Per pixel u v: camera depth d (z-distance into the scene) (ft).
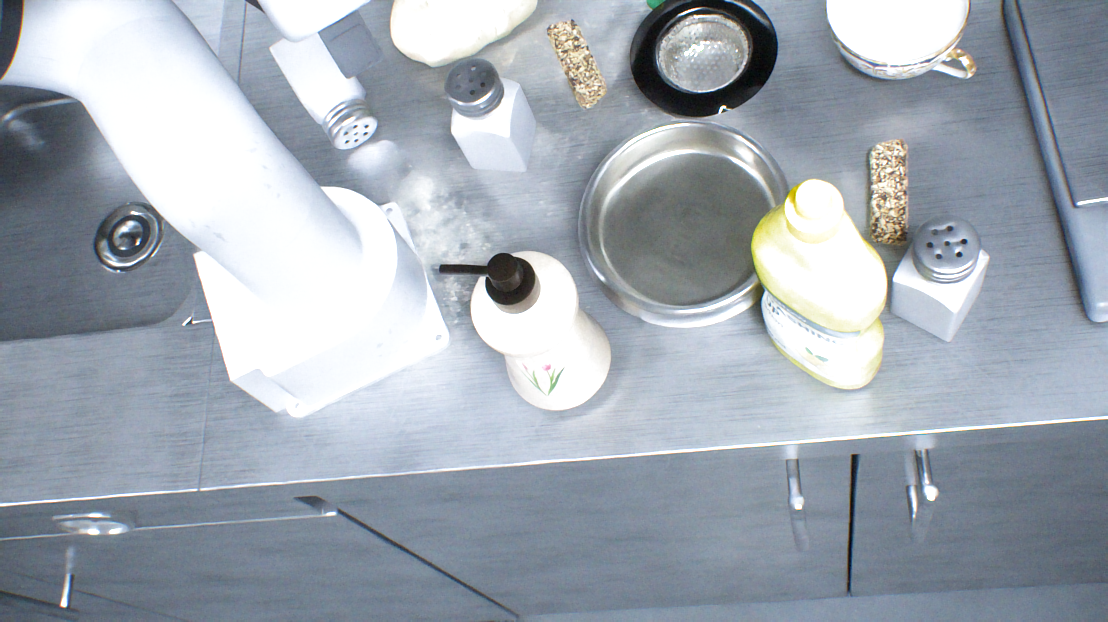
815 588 4.856
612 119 3.077
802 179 2.906
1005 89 2.891
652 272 2.792
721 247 2.782
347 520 3.547
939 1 2.939
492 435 2.809
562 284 2.464
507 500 3.356
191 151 2.164
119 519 3.270
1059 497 3.496
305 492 2.942
